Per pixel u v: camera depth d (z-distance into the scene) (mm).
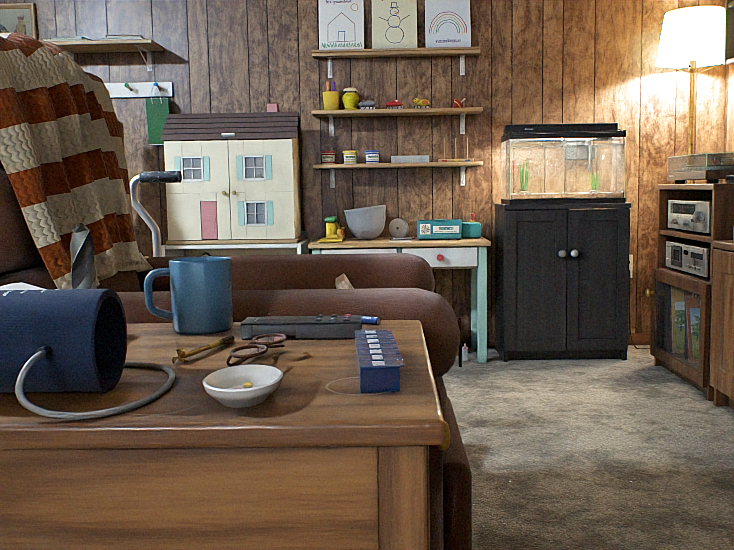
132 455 663
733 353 2653
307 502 664
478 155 3874
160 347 946
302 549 669
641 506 1979
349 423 634
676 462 2286
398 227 3871
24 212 1305
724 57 3359
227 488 664
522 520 1909
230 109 3875
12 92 1303
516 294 3588
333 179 3897
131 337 1014
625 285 3565
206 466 663
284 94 3862
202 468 663
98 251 1515
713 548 1746
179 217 3610
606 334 3599
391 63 3835
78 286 853
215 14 3828
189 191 3596
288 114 3672
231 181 3587
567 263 3561
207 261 1019
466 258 3566
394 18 3792
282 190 3586
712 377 2827
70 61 1559
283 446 638
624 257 3552
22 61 1370
